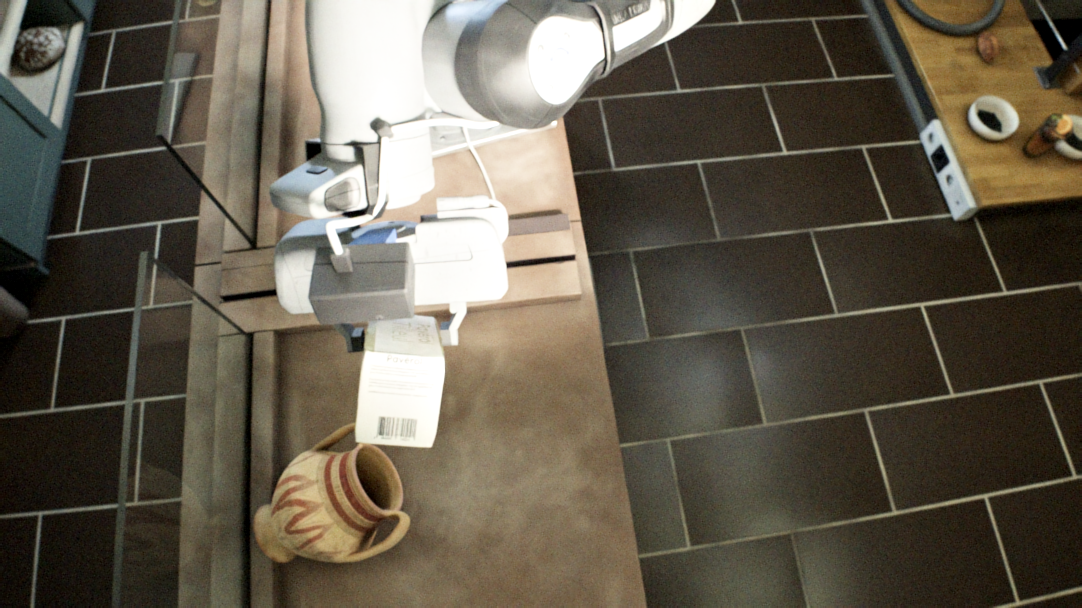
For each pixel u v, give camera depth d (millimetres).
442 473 917
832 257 2058
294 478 775
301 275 546
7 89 1840
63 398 1847
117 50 2339
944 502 1779
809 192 2146
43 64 2170
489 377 969
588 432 941
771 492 1785
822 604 1677
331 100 478
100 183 2122
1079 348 1955
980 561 1718
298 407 948
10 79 2178
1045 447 1837
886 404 1882
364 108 476
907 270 2045
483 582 864
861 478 1801
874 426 1857
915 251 2071
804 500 1778
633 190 2135
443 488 909
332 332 991
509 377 970
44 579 1660
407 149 498
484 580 865
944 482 1798
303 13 1231
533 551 880
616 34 532
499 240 560
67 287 1979
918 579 1701
